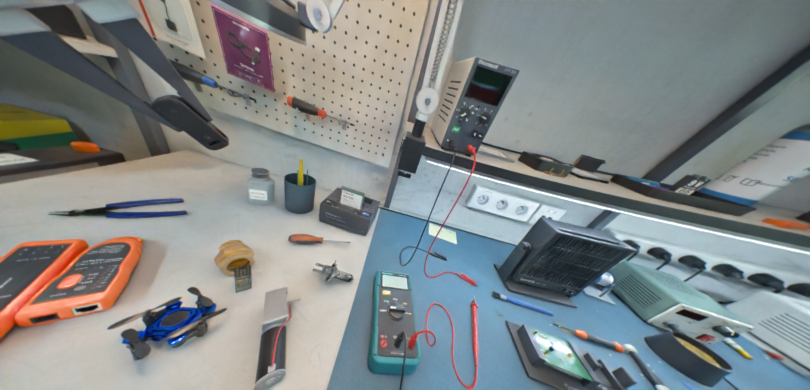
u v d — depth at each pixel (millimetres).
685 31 584
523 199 751
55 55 259
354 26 563
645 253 827
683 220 507
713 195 649
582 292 726
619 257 567
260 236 534
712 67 616
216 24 561
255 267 465
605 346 576
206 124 312
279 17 338
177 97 297
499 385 416
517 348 477
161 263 437
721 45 598
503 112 654
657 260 895
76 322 358
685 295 684
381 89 619
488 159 503
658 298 681
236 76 605
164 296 395
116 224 485
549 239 542
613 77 618
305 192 605
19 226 452
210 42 606
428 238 719
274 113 671
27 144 691
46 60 258
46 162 624
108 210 505
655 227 827
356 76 609
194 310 358
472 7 555
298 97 644
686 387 562
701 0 564
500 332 503
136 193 560
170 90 668
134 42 271
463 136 444
